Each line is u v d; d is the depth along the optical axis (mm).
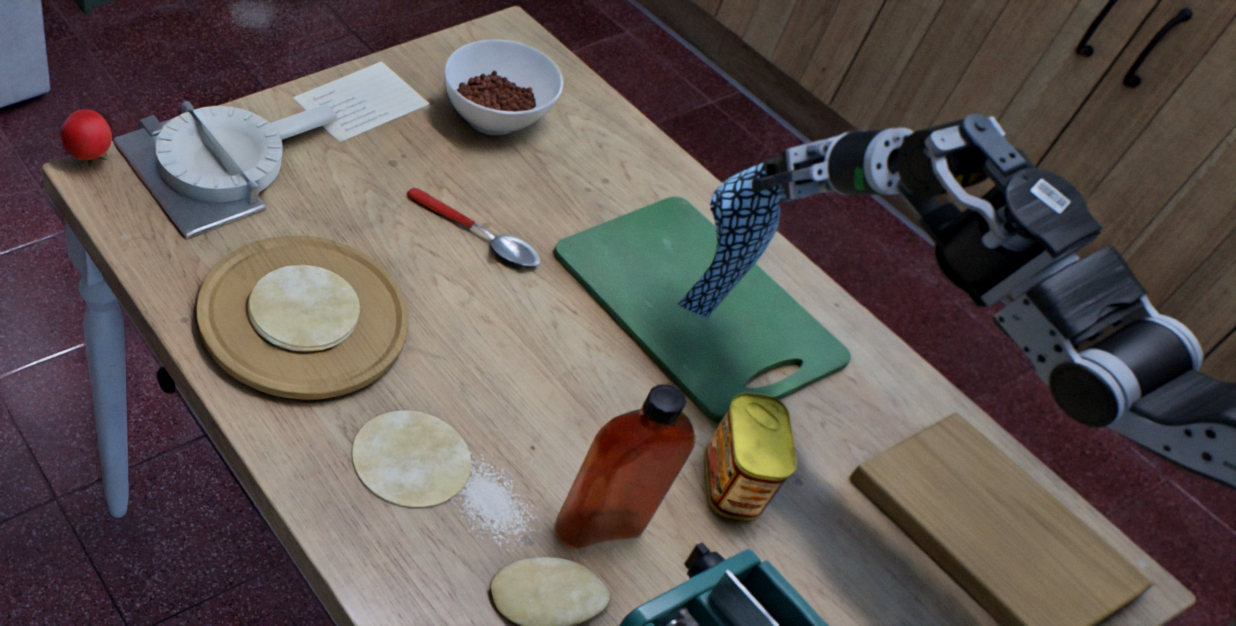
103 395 1833
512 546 1207
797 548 1211
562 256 1432
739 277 1295
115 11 3002
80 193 1496
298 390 1294
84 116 1482
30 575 2059
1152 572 1202
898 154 1019
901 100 2432
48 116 2763
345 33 2965
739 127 2782
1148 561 1210
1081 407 941
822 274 1436
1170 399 903
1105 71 2074
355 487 1246
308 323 1339
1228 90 1921
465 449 1272
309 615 2023
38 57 2659
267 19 2993
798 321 1377
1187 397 898
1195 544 2136
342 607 1165
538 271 1431
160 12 3003
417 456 1266
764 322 1375
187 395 1346
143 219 1471
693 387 1317
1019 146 2254
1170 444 894
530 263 1428
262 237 1457
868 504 1244
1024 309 948
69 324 2394
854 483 1259
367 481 1246
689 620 1029
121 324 1726
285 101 1607
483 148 1559
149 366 2334
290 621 2016
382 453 1268
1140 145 2067
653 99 2836
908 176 1016
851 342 1374
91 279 1608
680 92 2853
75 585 2050
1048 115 2185
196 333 1365
